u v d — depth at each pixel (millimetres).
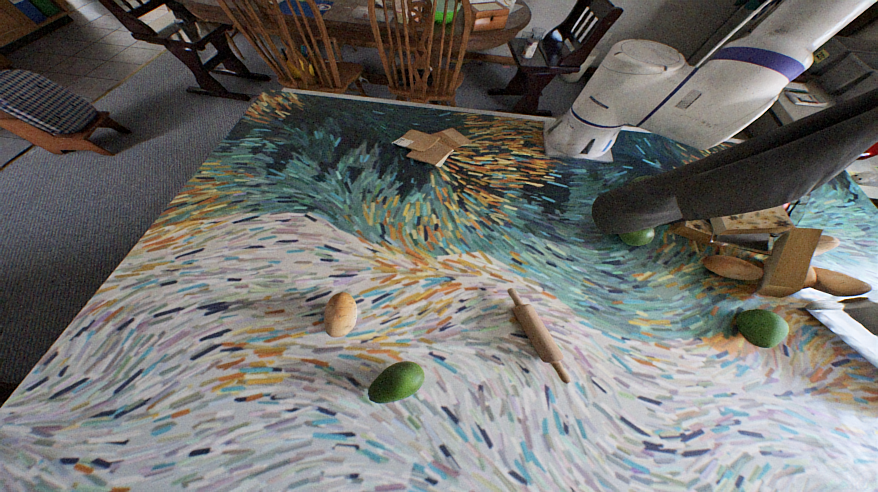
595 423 475
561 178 767
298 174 713
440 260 614
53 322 1269
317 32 1505
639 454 456
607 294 598
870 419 506
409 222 660
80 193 1628
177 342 496
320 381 480
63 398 444
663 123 618
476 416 468
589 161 809
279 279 568
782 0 1498
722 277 639
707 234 653
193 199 653
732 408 500
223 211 642
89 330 497
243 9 1412
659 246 671
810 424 495
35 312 1285
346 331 479
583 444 458
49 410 435
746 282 636
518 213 695
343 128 813
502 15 1419
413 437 448
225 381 471
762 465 460
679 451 462
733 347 557
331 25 1423
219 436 433
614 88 609
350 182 710
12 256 1412
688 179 345
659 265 644
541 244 652
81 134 1629
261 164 722
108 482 398
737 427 485
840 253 697
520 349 528
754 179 297
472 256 624
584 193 744
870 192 1034
